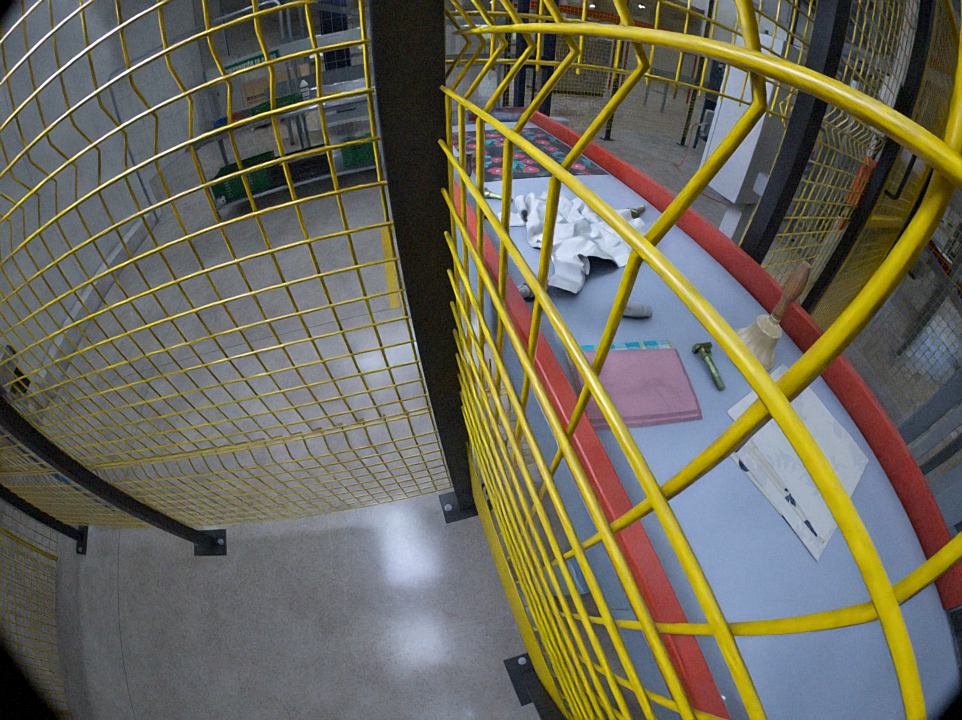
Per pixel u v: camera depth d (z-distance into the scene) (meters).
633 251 0.083
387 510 1.104
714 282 0.532
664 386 0.381
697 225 0.610
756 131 0.597
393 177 0.294
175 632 0.590
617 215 0.084
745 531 0.260
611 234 0.553
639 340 0.436
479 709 0.640
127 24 0.098
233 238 2.361
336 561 0.954
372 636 0.789
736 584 0.224
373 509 1.102
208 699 0.447
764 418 0.052
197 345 1.567
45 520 0.456
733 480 0.300
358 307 1.800
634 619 0.222
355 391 1.442
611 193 0.744
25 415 0.252
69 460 0.374
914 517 0.201
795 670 0.141
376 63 0.214
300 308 1.788
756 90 0.054
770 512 0.269
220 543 0.894
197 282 1.967
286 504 1.069
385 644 0.775
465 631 0.831
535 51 2.344
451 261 0.386
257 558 0.903
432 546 1.028
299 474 1.160
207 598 0.739
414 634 0.811
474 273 0.555
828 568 0.208
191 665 0.521
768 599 0.205
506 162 0.154
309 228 2.394
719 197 3.146
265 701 0.529
